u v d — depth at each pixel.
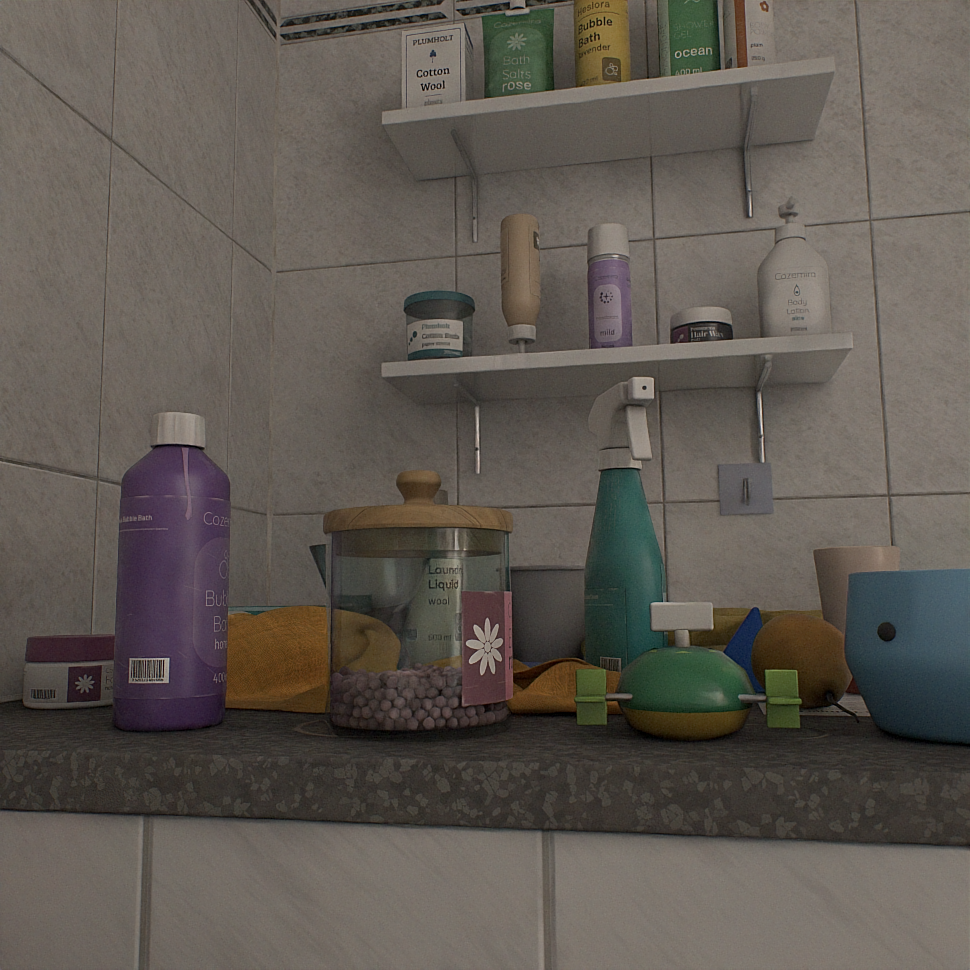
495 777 0.422
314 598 1.181
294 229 1.251
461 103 1.058
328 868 0.440
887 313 1.082
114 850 0.463
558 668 0.670
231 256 1.129
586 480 1.129
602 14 1.081
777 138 1.117
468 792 0.424
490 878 0.424
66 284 0.814
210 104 1.090
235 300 1.136
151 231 0.953
